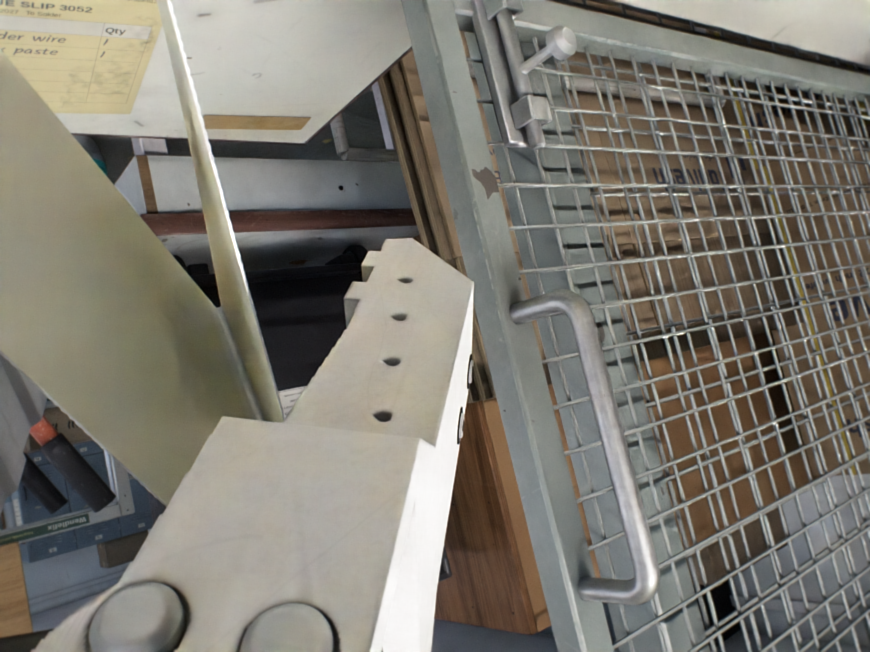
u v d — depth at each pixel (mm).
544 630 3287
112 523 7027
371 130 3050
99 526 6955
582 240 456
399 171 1378
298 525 52
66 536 6775
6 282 83
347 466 57
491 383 889
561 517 358
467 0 407
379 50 523
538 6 444
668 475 485
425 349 86
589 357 333
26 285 88
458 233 384
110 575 7316
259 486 55
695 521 1656
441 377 81
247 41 471
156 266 181
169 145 2748
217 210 107
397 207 1355
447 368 83
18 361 72
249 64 501
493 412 1376
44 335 82
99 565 7293
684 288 1181
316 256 1429
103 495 918
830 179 1682
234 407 152
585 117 1151
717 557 1788
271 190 1206
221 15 437
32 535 3694
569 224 425
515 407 365
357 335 89
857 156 1633
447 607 1499
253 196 1184
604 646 355
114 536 7012
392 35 506
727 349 1893
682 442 1694
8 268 86
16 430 98
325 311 1311
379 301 96
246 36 465
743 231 1342
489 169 385
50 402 3640
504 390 370
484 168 382
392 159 1271
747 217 549
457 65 388
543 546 361
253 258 1331
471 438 1380
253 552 51
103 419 82
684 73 1374
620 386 446
